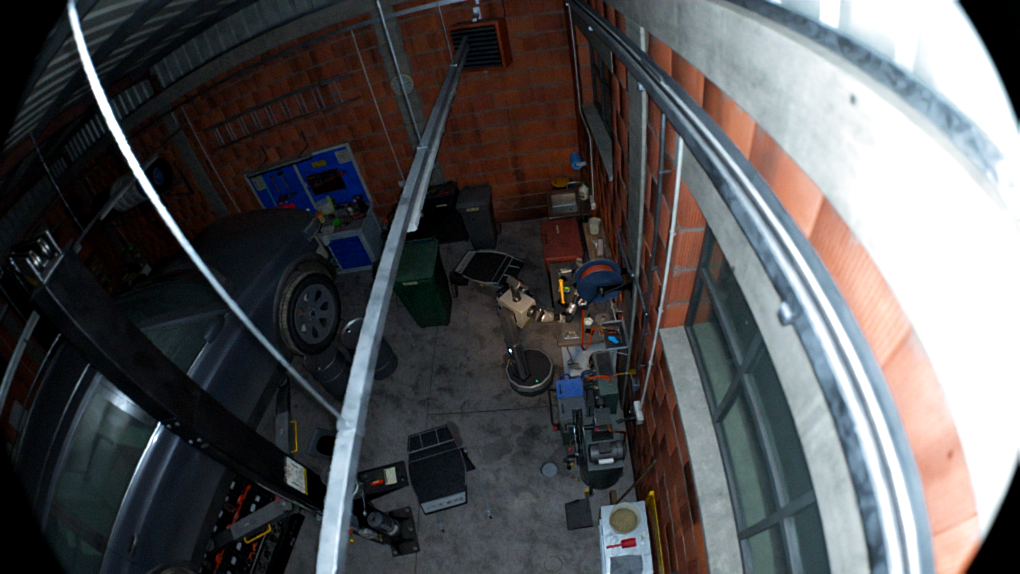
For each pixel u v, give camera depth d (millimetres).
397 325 5641
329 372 4457
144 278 6118
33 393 4067
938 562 251
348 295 6222
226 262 2910
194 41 3998
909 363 437
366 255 6263
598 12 2445
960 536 224
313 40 4218
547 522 3620
